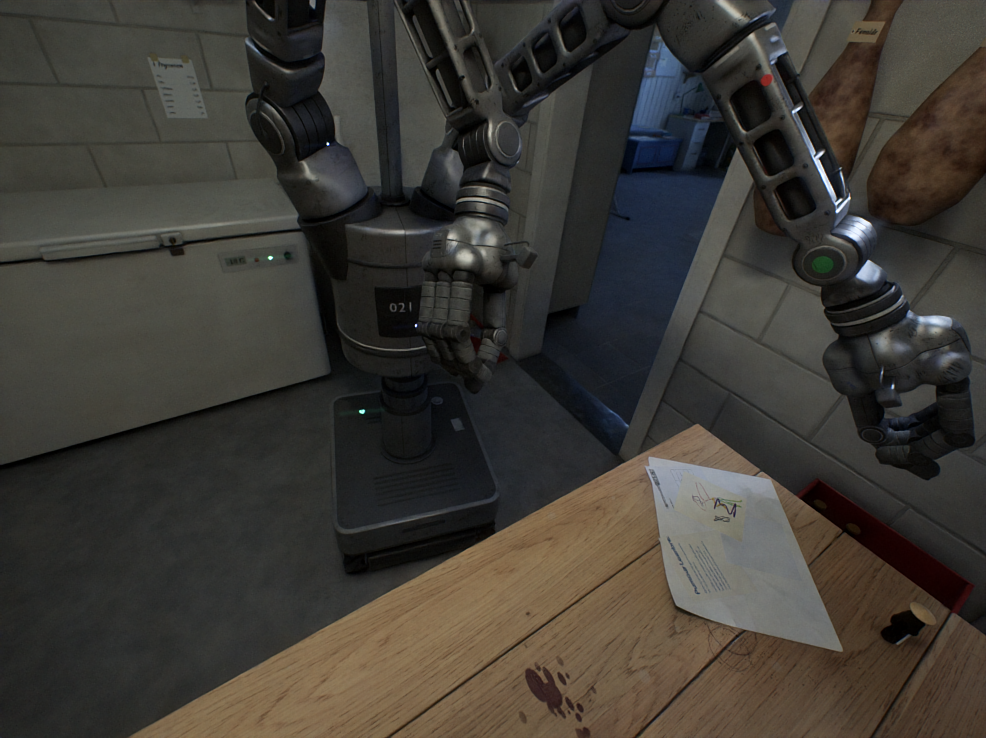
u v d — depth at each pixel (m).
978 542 1.016
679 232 4.565
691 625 0.567
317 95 0.844
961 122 0.734
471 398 2.209
